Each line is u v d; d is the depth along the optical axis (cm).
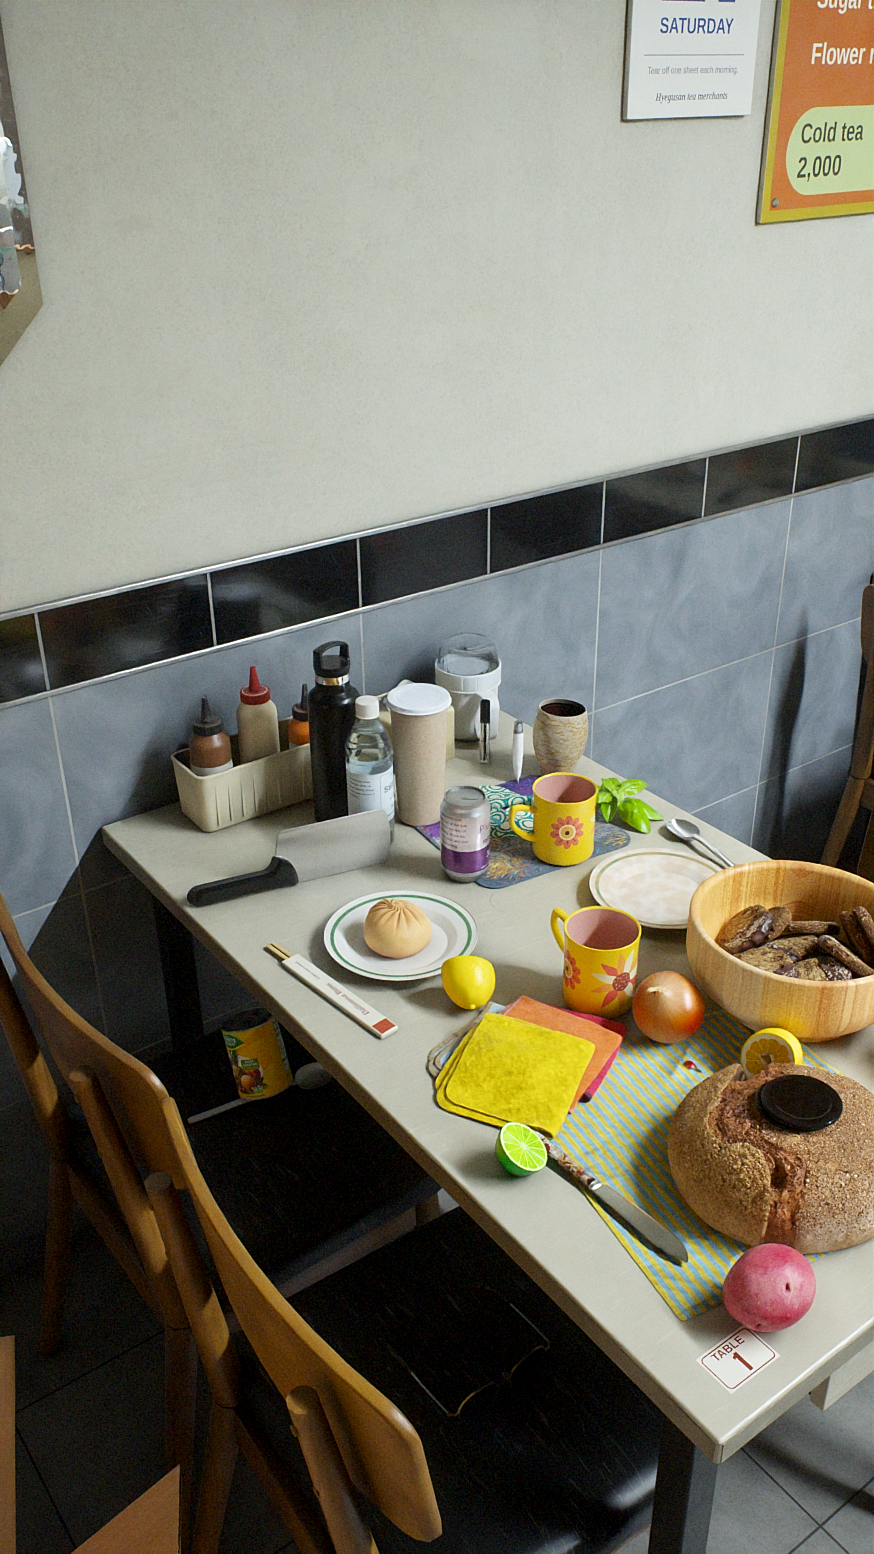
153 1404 189.0
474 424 202.2
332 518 193.2
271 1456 140.2
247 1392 142.7
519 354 202.3
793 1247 117.8
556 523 219.4
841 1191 117.3
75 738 180.7
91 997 199.2
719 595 252.1
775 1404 106.6
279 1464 139.4
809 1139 120.4
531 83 185.3
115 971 200.0
